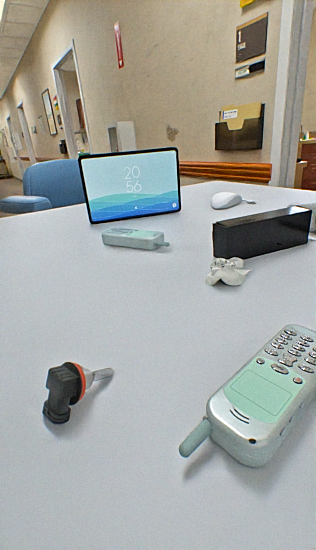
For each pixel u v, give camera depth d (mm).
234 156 1721
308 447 184
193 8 1669
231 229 432
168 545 145
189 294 375
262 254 474
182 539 147
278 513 154
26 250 594
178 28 1815
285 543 142
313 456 179
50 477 179
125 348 286
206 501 161
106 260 508
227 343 281
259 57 1409
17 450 197
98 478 177
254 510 156
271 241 471
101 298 383
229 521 152
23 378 260
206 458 183
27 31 4361
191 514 156
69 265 500
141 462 183
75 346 295
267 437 168
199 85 1800
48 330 325
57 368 219
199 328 307
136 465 182
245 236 447
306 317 310
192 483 170
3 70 6308
